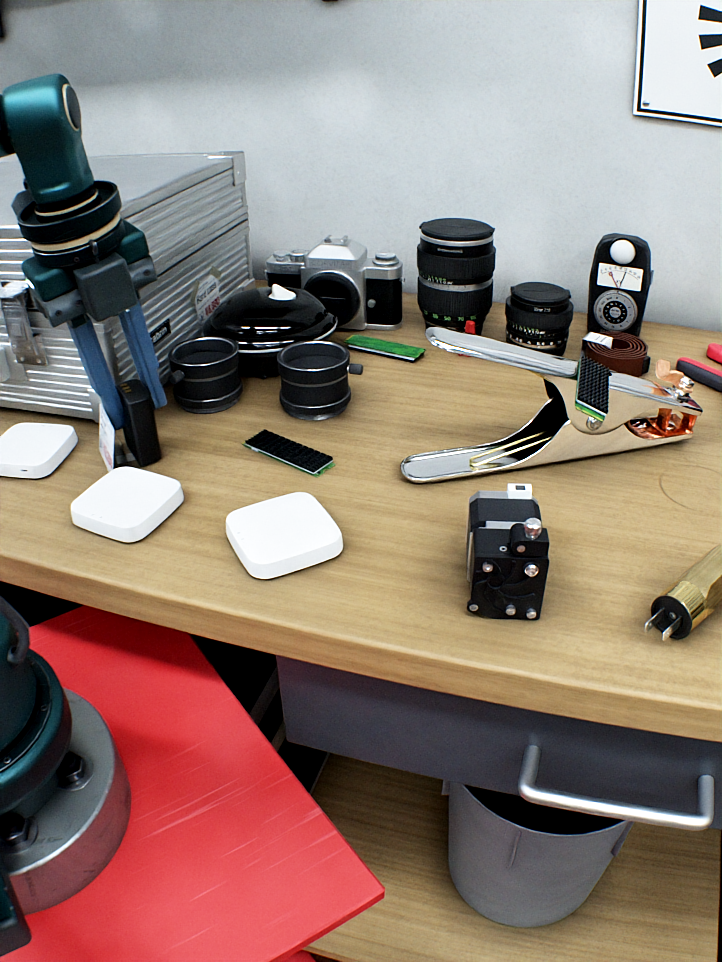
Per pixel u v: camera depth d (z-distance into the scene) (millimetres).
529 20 681
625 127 708
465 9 694
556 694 396
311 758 977
